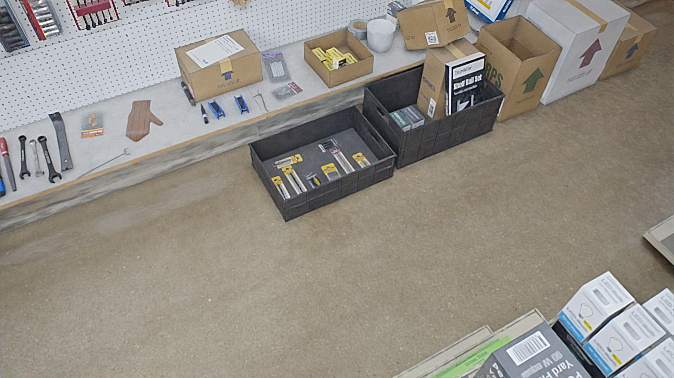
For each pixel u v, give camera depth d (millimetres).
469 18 2739
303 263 2082
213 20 2254
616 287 835
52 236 2128
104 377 1773
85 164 2027
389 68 2452
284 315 1939
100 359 1812
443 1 2288
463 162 2450
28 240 2112
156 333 1879
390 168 2317
